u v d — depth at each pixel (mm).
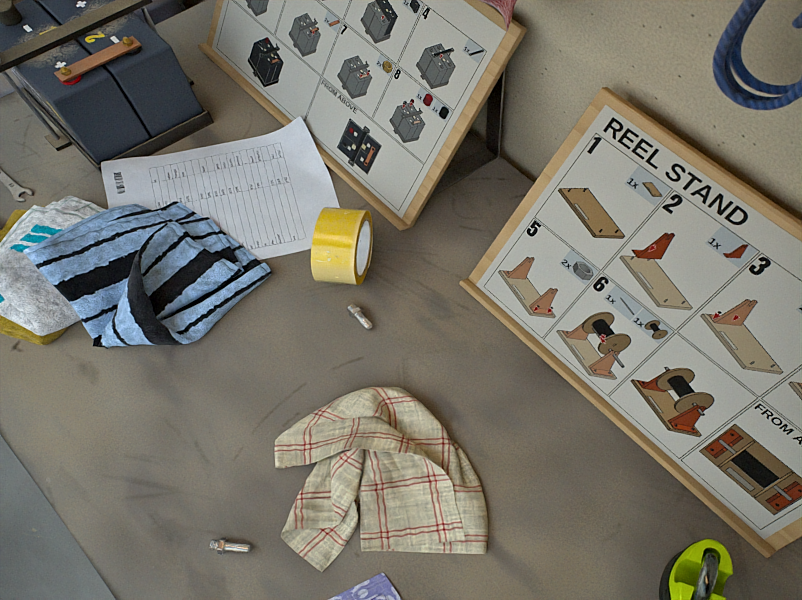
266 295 1082
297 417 1002
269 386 1023
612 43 836
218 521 952
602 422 978
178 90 1138
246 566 928
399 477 949
